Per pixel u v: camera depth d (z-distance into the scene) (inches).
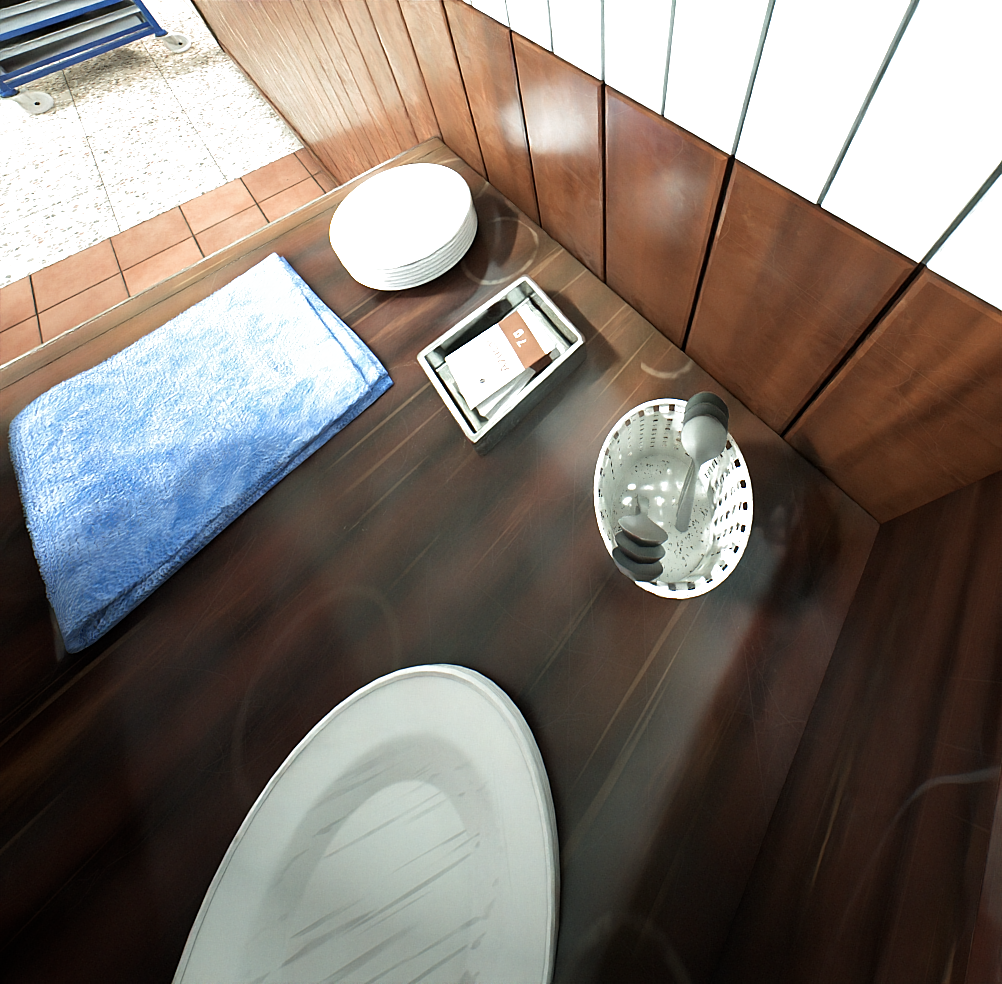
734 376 13.66
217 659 9.98
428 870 7.66
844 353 9.83
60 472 11.58
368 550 11.34
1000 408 7.76
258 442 12.57
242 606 10.57
